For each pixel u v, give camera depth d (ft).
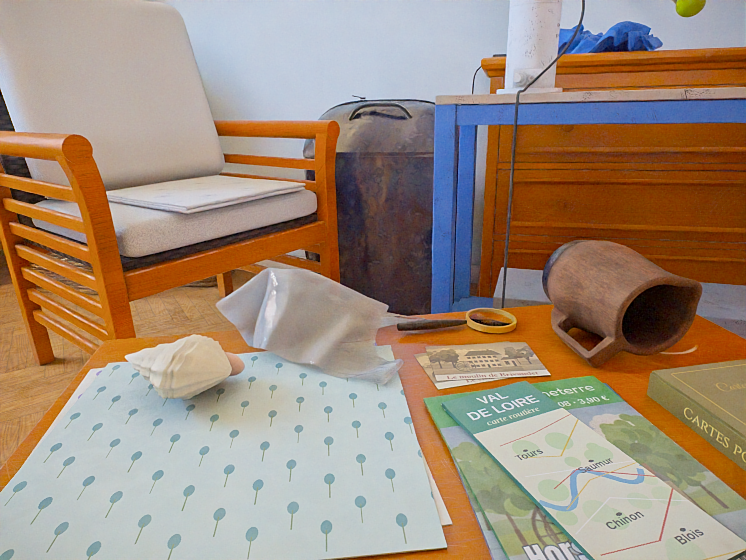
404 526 1.282
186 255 3.455
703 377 1.767
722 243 4.064
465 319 2.524
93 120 3.904
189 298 5.807
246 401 1.843
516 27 3.057
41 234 3.542
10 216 3.947
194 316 5.299
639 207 4.123
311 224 4.265
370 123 4.626
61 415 1.791
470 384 1.938
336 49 5.591
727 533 1.200
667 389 1.742
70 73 3.809
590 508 1.283
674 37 4.827
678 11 4.046
